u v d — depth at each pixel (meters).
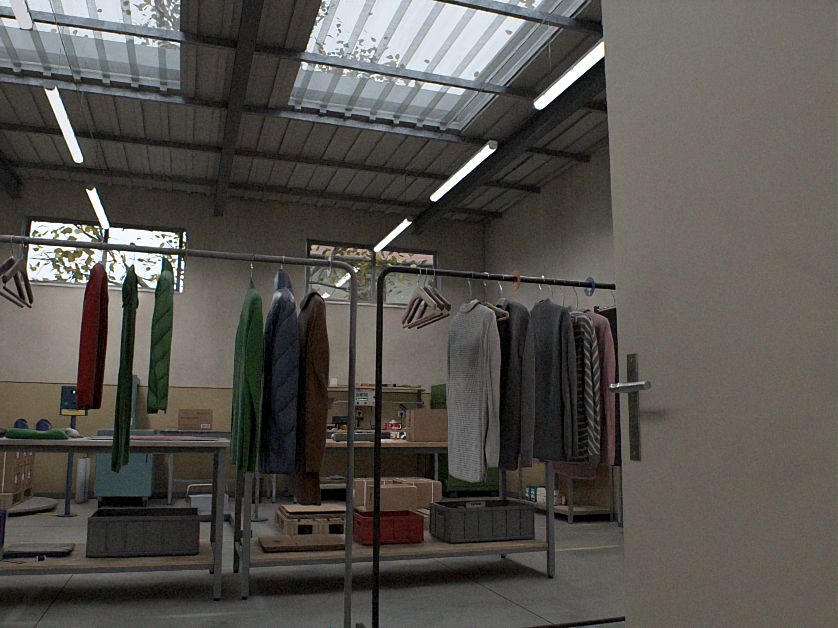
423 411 4.211
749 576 1.088
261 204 9.414
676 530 1.284
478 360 2.777
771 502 1.053
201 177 8.596
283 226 9.466
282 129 7.172
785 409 1.037
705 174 1.253
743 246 1.146
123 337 2.370
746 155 1.147
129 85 6.194
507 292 9.553
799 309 1.020
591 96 5.745
